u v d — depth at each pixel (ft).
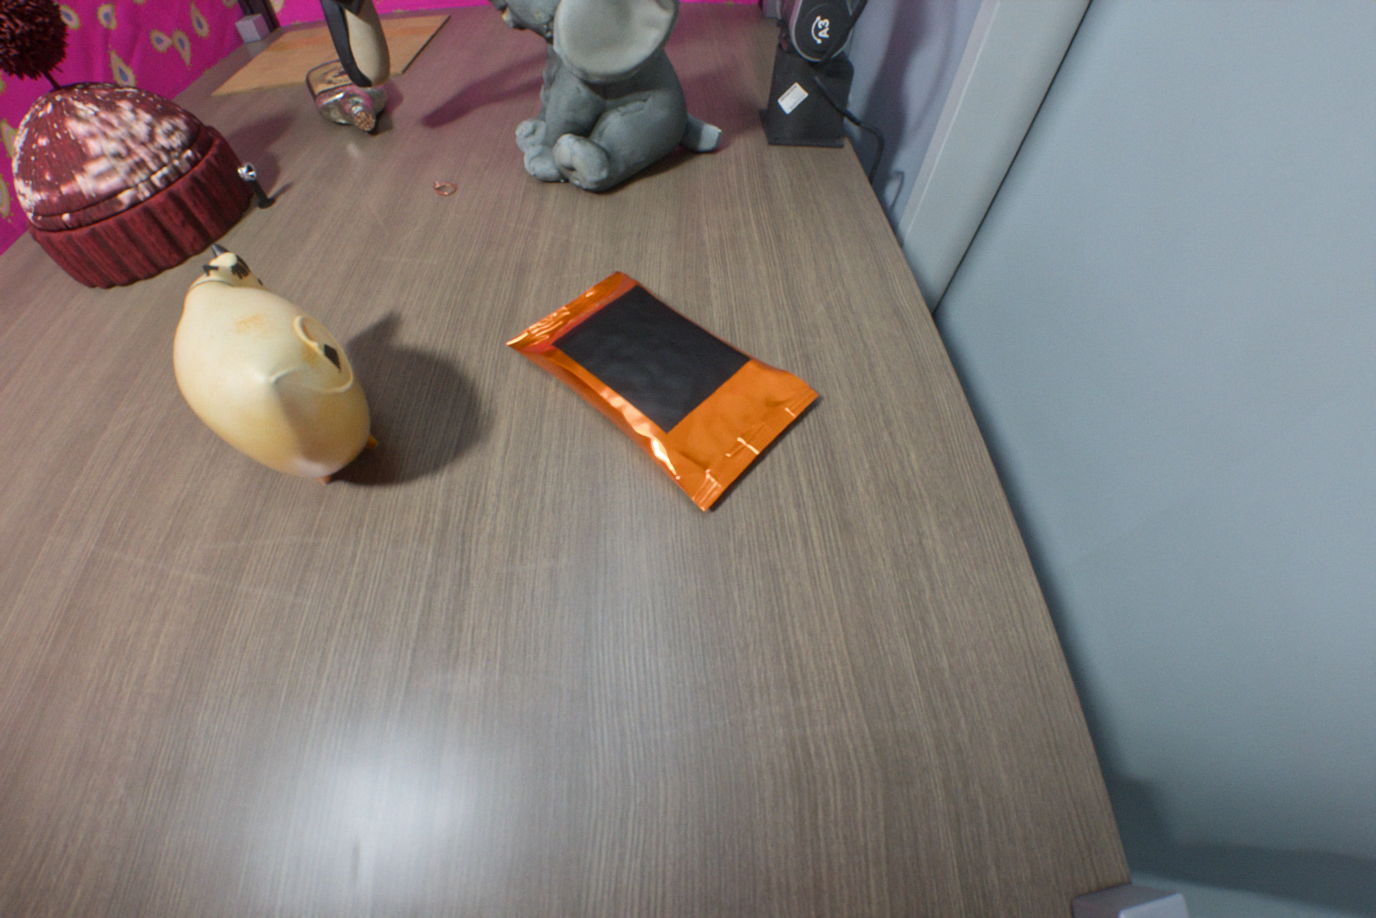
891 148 2.444
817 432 1.142
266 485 1.013
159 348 1.217
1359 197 0.846
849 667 0.872
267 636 0.849
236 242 1.469
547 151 1.578
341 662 0.835
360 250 1.446
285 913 0.628
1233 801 1.129
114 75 1.818
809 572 0.964
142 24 1.908
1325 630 0.950
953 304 2.549
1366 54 0.793
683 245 1.493
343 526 0.973
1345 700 0.894
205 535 0.944
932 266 2.451
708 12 2.755
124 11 1.810
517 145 1.801
